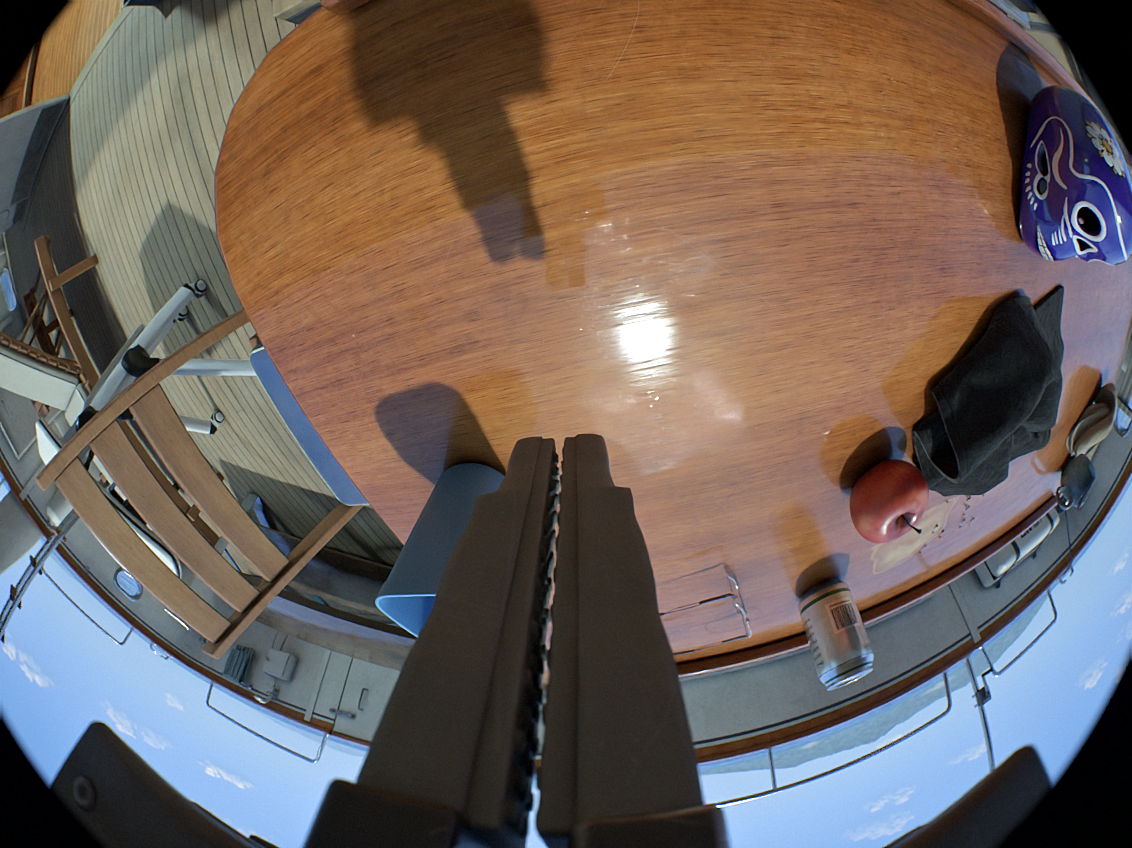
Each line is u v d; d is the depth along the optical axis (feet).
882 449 0.739
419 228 0.523
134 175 2.013
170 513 1.255
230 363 2.676
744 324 0.590
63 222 1.955
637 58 0.368
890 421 0.689
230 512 1.576
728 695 4.416
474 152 0.458
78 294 2.724
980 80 0.195
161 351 3.385
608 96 0.405
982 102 0.227
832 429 0.708
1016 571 3.053
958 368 0.563
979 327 0.520
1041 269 0.376
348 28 0.323
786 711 3.830
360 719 5.193
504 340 0.629
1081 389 0.527
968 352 0.561
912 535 0.981
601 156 0.457
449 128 0.436
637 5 0.316
